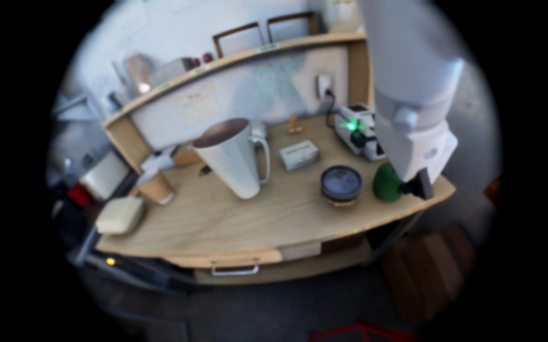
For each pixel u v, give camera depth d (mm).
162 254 311
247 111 688
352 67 542
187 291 918
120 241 354
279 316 725
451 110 402
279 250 317
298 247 315
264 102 665
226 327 700
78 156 684
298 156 425
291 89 635
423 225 669
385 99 104
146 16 350
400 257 594
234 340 631
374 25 63
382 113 122
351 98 641
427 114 86
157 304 825
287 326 669
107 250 342
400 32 53
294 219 320
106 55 394
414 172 142
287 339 607
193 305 829
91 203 602
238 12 417
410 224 397
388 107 108
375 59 85
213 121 702
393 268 637
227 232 329
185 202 441
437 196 251
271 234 304
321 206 328
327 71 589
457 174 429
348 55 534
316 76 603
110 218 340
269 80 602
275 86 621
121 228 337
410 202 268
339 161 427
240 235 317
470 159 355
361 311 633
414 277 473
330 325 622
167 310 791
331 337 566
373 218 271
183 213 405
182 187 508
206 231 341
